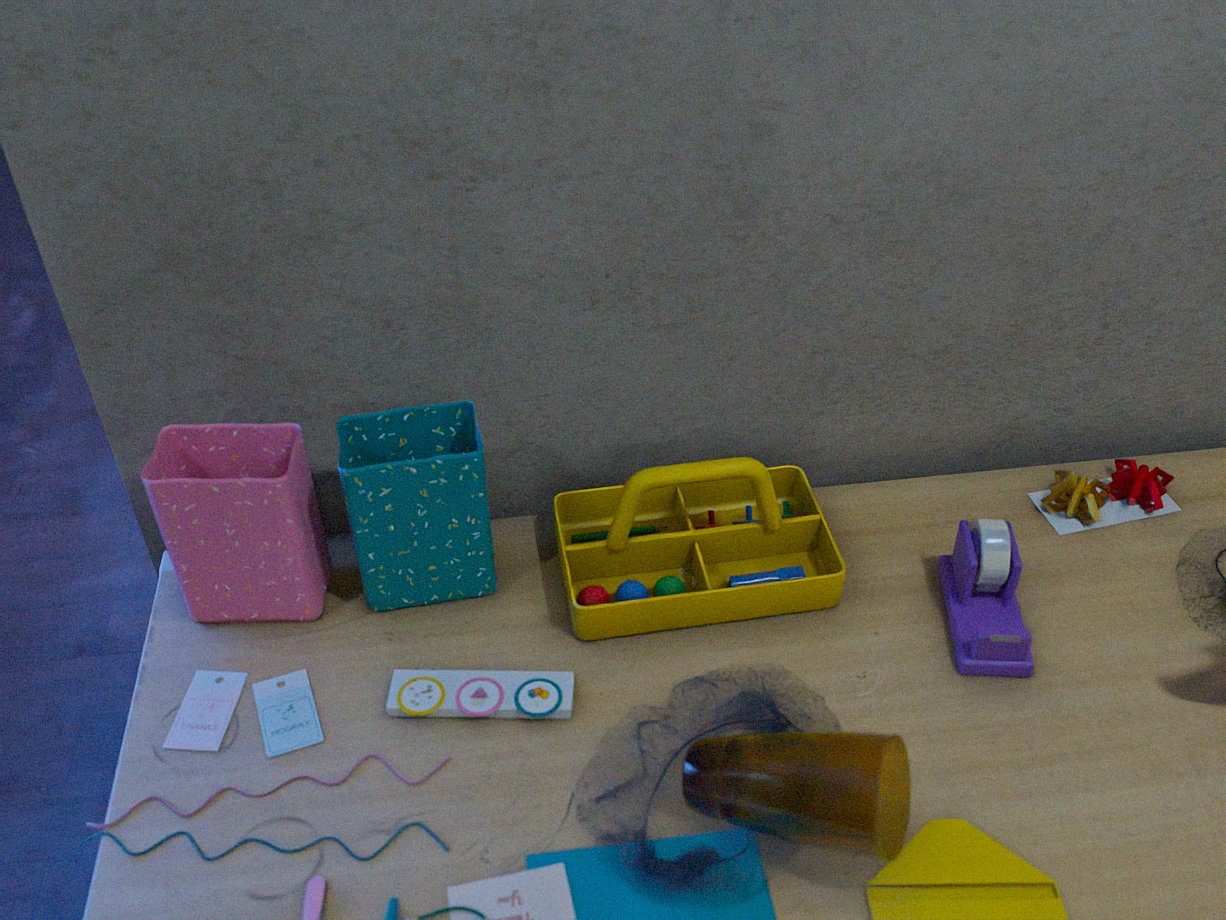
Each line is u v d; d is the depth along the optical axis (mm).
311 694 1003
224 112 898
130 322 1000
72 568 2170
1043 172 1022
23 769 1839
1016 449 1223
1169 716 975
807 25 914
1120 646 1033
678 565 1104
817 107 957
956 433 1198
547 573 1109
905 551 1125
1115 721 972
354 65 889
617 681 1011
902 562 1114
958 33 933
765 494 1057
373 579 1043
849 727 971
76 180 917
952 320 1109
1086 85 976
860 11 912
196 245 964
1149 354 1166
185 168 922
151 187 928
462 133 933
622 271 1030
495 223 986
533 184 968
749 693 999
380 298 1016
